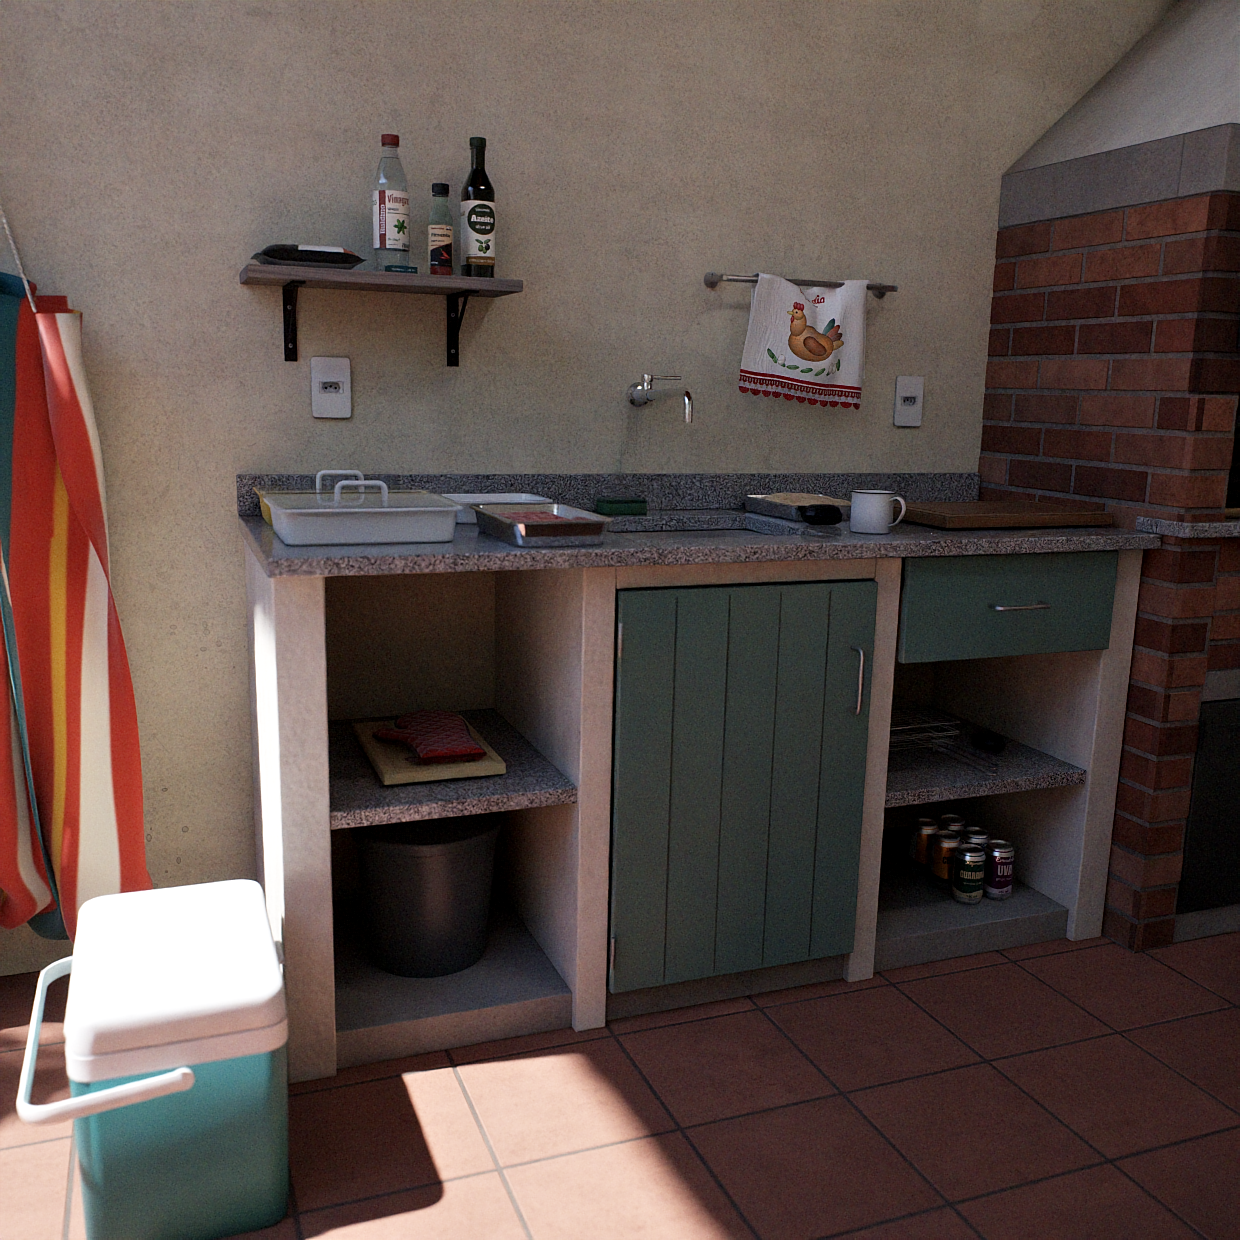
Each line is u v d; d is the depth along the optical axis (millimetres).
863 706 2283
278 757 1910
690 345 2642
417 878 2193
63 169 2139
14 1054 2093
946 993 2391
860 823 2333
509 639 2492
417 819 2027
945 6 2712
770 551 2115
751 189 2625
